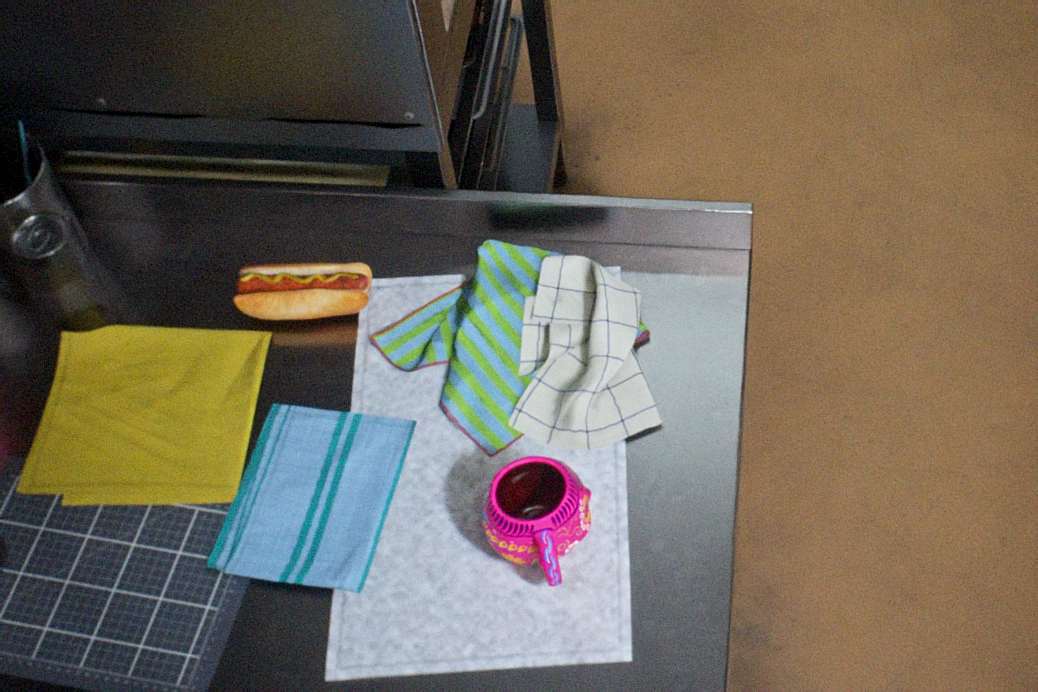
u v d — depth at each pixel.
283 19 1.691
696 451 1.737
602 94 3.132
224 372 1.799
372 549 1.657
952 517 2.580
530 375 1.789
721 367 1.800
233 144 1.891
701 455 1.734
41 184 1.774
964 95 3.119
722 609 1.628
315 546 1.668
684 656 1.599
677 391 1.782
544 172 2.773
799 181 2.997
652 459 1.732
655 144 3.055
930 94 3.122
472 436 1.742
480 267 1.835
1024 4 3.265
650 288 1.866
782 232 2.926
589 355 1.768
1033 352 2.765
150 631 1.618
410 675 1.590
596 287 1.844
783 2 3.276
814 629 2.469
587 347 1.805
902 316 2.813
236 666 1.598
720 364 1.803
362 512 1.685
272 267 1.837
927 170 3.008
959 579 2.516
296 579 1.639
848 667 2.432
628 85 3.146
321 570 1.648
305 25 1.696
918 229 2.926
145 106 1.816
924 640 2.456
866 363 2.756
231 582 1.649
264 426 1.759
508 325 1.814
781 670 2.431
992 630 2.465
